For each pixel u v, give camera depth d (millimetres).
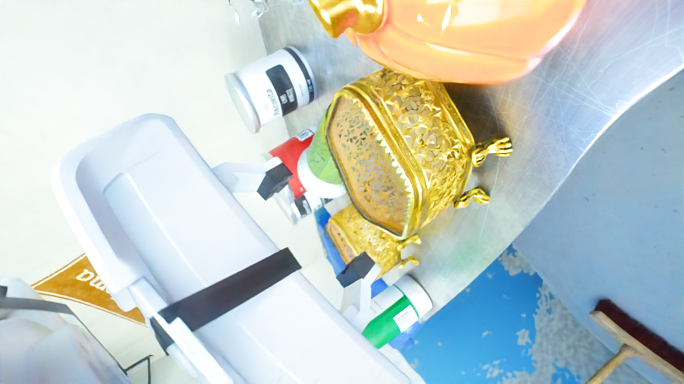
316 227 1276
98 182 103
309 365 112
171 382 1215
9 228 453
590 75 119
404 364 1232
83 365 64
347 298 164
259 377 101
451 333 1283
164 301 88
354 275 164
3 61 319
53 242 525
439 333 1292
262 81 420
